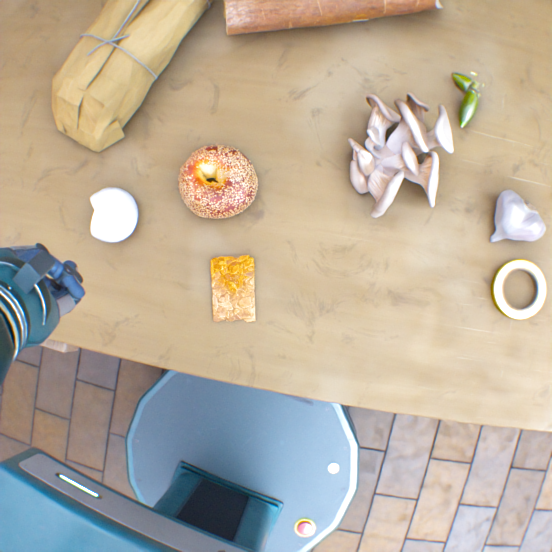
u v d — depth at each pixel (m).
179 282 0.630
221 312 0.617
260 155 0.633
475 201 0.607
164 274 0.632
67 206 0.650
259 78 0.640
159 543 0.393
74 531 0.386
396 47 0.629
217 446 1.105
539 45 0.613
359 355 0.606
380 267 0.611
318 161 0.626
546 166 0.602
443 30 0.626
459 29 0.624
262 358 0.615
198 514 0.894
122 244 0.639
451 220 0.608
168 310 0.628
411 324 0.603
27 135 0.663
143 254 0.636
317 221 0.621
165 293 0.630
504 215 0.559
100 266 0.640
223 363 0.618
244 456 1.098
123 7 0.584
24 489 0.393
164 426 1.117
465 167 0.611
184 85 0.648
